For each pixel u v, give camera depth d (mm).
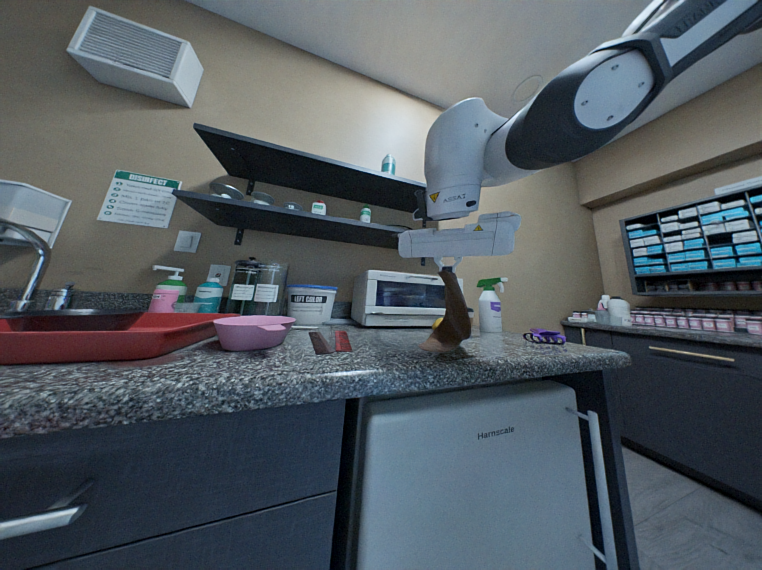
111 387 155
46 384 155
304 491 200
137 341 217
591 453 384
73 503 152
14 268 548
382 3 804
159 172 693
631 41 140
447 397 326
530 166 210
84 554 151
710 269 951
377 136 1023
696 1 136
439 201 273
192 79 746
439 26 863
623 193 1368
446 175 255
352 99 1011
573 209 1504
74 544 149
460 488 279
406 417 272
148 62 683
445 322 382
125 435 167
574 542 326
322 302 578
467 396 333
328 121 945
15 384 153
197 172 731
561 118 161
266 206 573
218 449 184
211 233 713
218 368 206
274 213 594
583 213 1540
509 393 351
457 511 272
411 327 600
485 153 251
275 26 888
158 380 170
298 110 904
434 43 921
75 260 589
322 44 943
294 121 889
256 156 649
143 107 710
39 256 494
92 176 633
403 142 1073
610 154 1408
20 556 141
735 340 715
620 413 971
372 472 246
